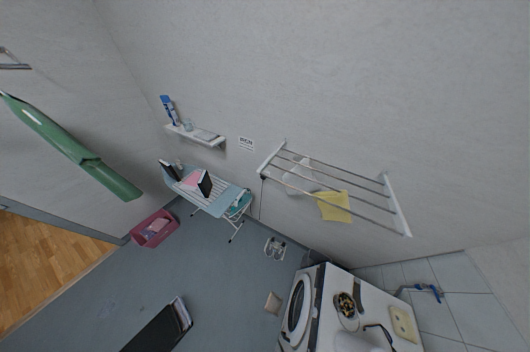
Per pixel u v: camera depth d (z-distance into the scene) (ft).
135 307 3.446
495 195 1.346
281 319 3.614
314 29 1.232
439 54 0.977
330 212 1.666
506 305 1.376
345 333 1.748
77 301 3.360
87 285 3.638
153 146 4.328
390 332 1.880
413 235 2.251
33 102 2.124
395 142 1.517
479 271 1.679
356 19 1.069
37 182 2.469
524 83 0.864
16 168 2.202
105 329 3.068
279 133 2.251
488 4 0.758
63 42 2.156
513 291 1.372
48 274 3.685
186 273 4.205
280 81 1.699
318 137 1.961
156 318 2.842
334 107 1.600
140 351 2.459
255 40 1.521
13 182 2.221
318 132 1.910
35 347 2.694
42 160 2.434
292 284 4.290
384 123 1.454
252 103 2.114
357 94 1.406
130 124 3.532
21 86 1.974
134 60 2.767
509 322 1.309
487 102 1.002
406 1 0.898
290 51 1.438
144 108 3.680
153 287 3.825
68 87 2.395
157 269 4.182
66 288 3.514
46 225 4.726
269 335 3.351
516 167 1.139
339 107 1.574
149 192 4.812
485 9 0.773
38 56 2.004
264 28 1.406
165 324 2.790
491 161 1.202
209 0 1.457
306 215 3.529
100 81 2.736
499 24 0.780
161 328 2.736
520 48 0.793
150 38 2.191
